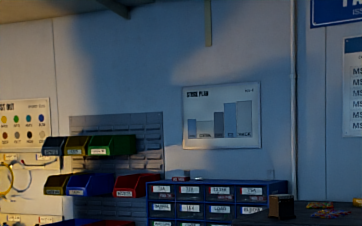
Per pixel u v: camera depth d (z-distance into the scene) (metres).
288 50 1.688
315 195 1.680
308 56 1.660
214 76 1.814
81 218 2.121
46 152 1.958
